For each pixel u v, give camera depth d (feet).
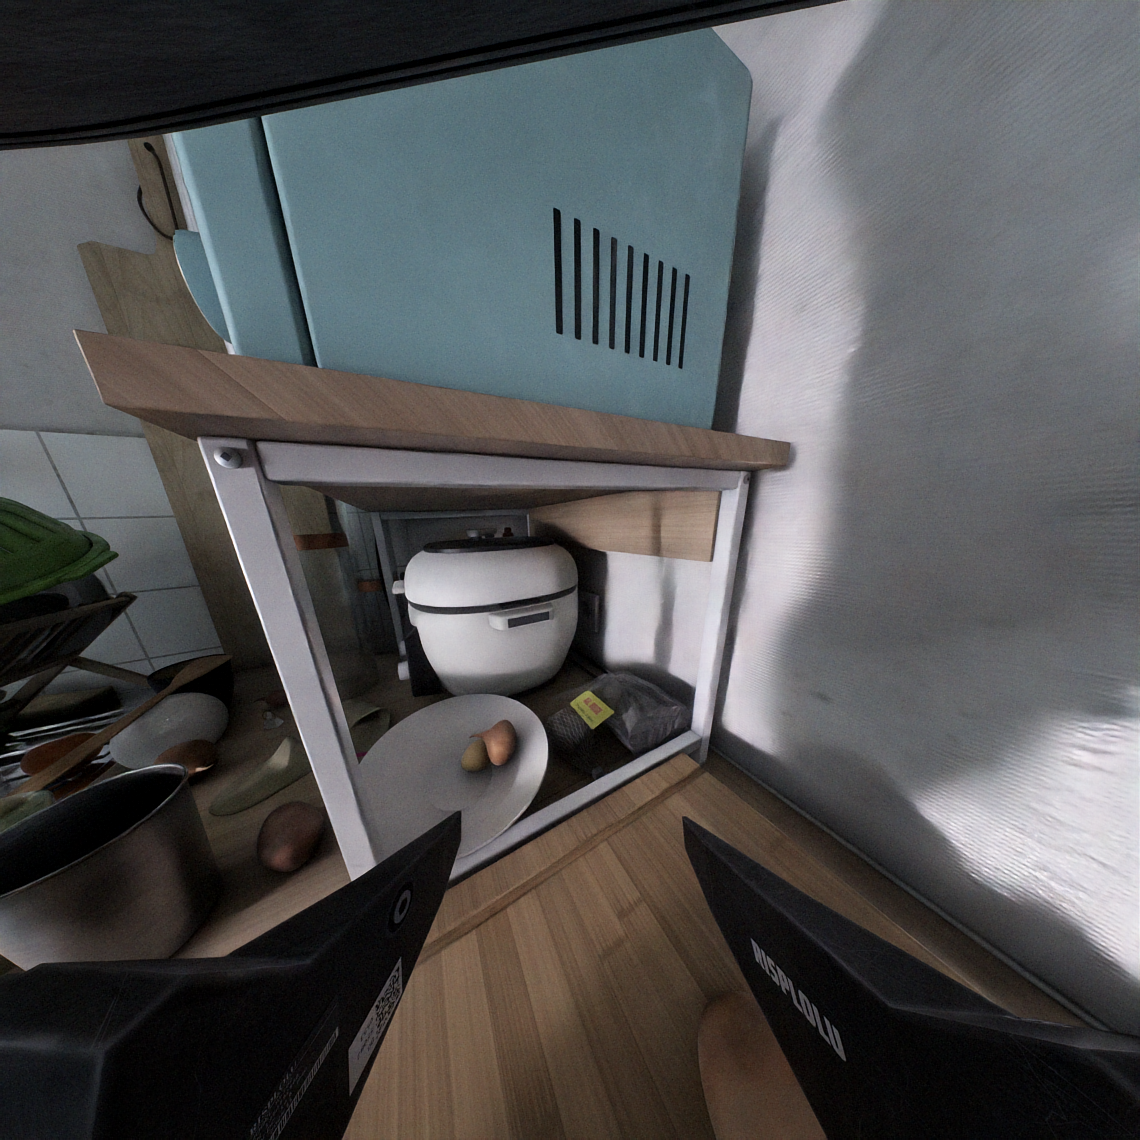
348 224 0.388
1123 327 0.411
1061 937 0.528
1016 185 0.462
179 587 1.915
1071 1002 0.524
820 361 0.700
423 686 1.334
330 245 0.385
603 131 0.501
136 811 0.712
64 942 0.521
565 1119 0.370
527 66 0.434
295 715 0.427
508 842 0.714
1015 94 0.452
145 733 1.106
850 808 0.783
